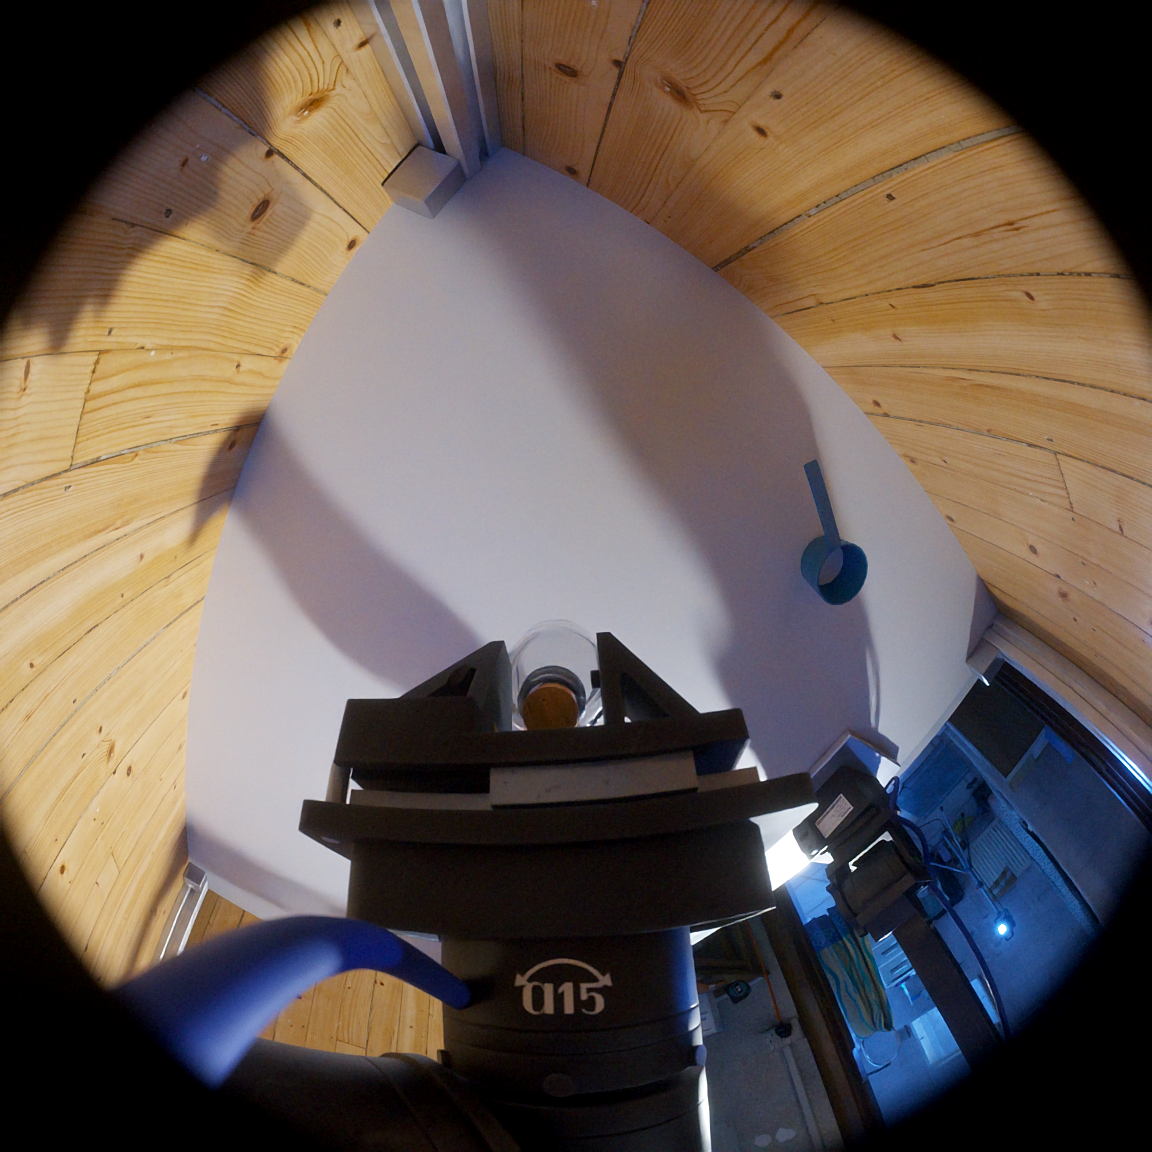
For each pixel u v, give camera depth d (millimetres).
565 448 314
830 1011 753
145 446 157
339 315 262
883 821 349
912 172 82
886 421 300
